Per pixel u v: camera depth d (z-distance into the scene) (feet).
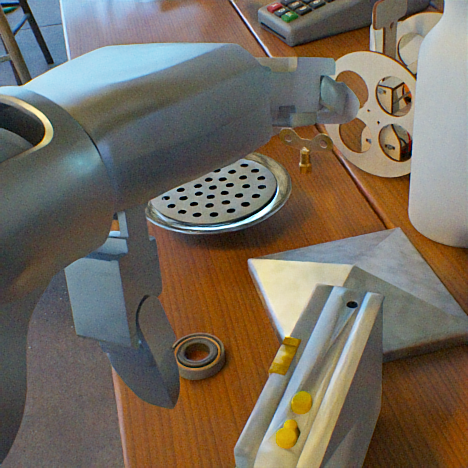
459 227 1.643
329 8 2.646
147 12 3.050
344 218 1.807
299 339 1.110
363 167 1.964
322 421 0.987
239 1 3.067
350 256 1.562
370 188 1.904
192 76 0.841
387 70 1.773
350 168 1.992
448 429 1.294
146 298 0.926
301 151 1.959
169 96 0.810
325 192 1.904
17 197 0.670
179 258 1.736
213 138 0.850
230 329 1.532
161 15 3.010
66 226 0.716
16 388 0.696
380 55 1.766
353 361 1.069
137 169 0.805
